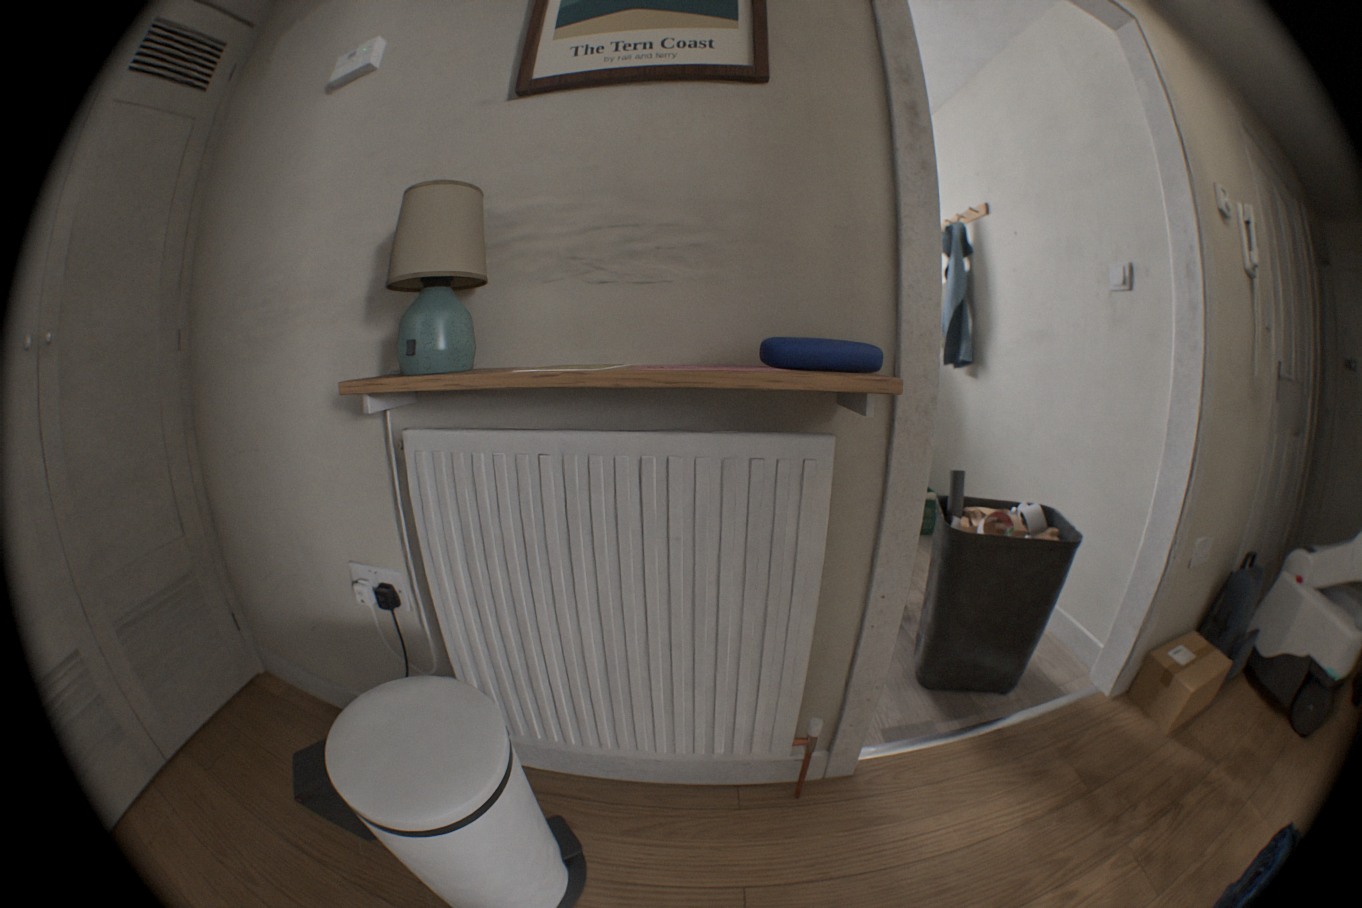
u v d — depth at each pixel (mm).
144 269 335
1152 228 681
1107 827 390
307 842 343
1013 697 897
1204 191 454
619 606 584
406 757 340
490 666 615
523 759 746
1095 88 685
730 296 567
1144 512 812
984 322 1677
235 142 443
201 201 462
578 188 532
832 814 658
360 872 348
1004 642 887
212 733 428
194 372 570
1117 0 327
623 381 443
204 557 606
